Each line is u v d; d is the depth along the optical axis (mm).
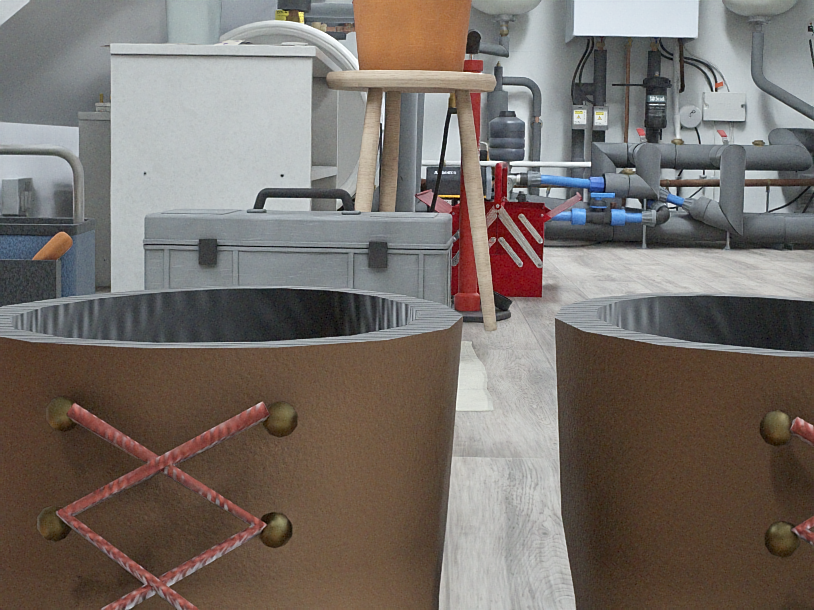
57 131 4380
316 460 290
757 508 287
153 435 281
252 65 2793
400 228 2417
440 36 2823
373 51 2840
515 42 6069
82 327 360
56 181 4379
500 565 1264
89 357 281
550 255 5097
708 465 292
